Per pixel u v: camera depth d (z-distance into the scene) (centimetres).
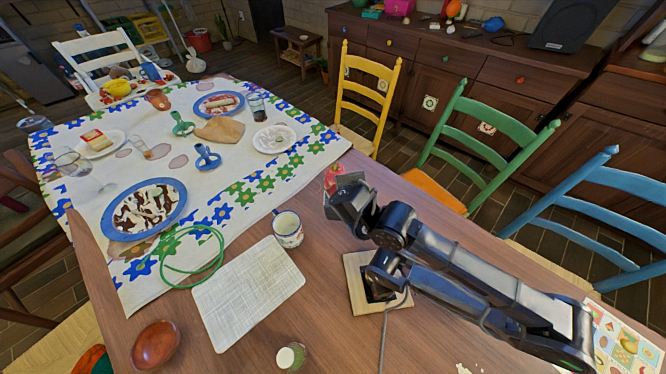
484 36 148.9
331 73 239.4
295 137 97.8
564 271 92.2
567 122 130.0
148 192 80.8
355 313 55.2
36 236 105.2
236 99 119.2
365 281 59.5
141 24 300.5
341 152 92.3
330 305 57.7
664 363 49.7
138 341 50.3
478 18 165.4
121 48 280.0
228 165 90.2
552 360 30.8
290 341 53.0
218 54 352.7
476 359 50.4
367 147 142.9
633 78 105.4
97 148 94.4
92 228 72.9
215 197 80.1
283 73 308.1
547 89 129.2
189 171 88.5
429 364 49.9
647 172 119.9
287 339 53.2
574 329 29.4
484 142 171.4
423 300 58.1
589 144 129.1
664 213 124.8
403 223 34.9
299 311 56.9
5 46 221.6
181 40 349.4
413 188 81.5
